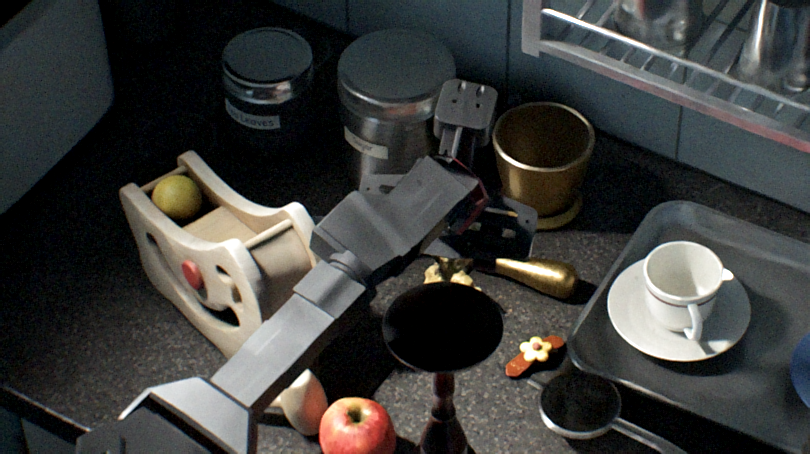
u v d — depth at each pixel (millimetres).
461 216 1597
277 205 2062
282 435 1849
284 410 1827
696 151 2095
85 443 1438
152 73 2204
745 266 2011
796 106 1570
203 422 1469
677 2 1637
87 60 2065
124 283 1980
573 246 2028
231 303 1837
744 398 1889
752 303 1975
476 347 1596
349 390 1889
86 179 2084
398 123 1998
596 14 2049
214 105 2169
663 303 1895
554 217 2039
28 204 2056
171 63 2216
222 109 2164
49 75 2011
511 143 2050
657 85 1631
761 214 2065
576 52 1658
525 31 1669
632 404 1883
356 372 1905
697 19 1665
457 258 1696
